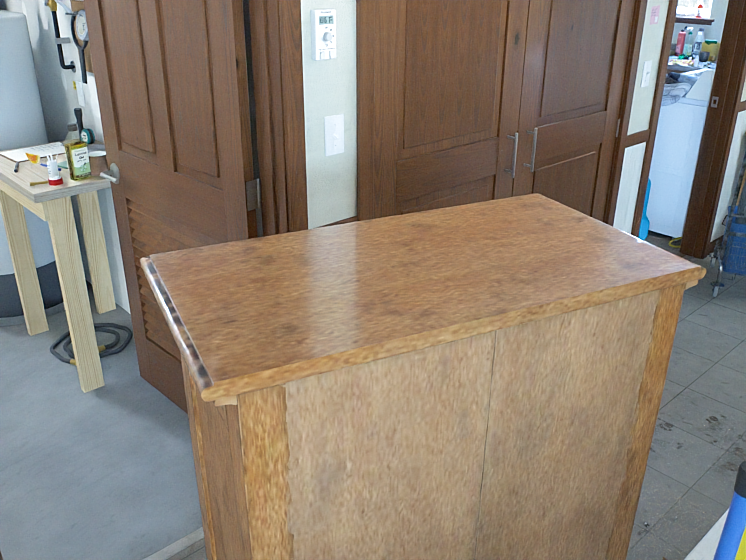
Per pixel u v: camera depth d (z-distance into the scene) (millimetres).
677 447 2665
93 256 3516
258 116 1974
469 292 1174
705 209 4230
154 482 2478
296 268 1261
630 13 2922
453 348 1088
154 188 2454
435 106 2299
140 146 2447
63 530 2264
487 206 1578
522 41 2493
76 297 2821
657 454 2629
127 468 2544
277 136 1933
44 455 2605
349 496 1113
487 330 1105
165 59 2173
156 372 2932
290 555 1106
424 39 2171
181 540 2226
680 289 1280
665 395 2985
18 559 2151
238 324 1069
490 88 2461
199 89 2069
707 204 4212
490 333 1111
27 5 3514
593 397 1289
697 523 2305
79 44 3117
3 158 3006
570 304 1166
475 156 2517
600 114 3009
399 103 2193
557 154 2878
